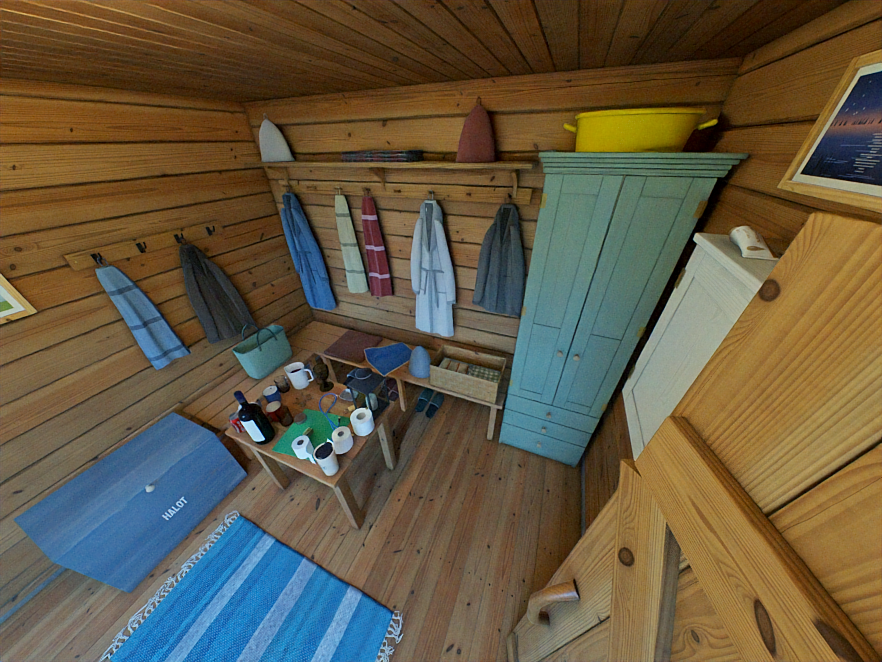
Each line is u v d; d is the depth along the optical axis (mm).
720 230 911
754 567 216
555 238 1195
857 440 175
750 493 239
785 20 692
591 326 1339
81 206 1315
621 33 782
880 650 162
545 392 1671
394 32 758
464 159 1328
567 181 1065
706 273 642
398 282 2173
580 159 995
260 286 2259
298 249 2246
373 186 1801
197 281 1762
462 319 2128
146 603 1398
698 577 266
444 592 1428
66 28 668
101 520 1273
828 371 189
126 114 1384
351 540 1624
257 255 2168
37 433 1331
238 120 1850
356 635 1299
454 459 2037
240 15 637
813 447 197
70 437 1437
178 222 1672
